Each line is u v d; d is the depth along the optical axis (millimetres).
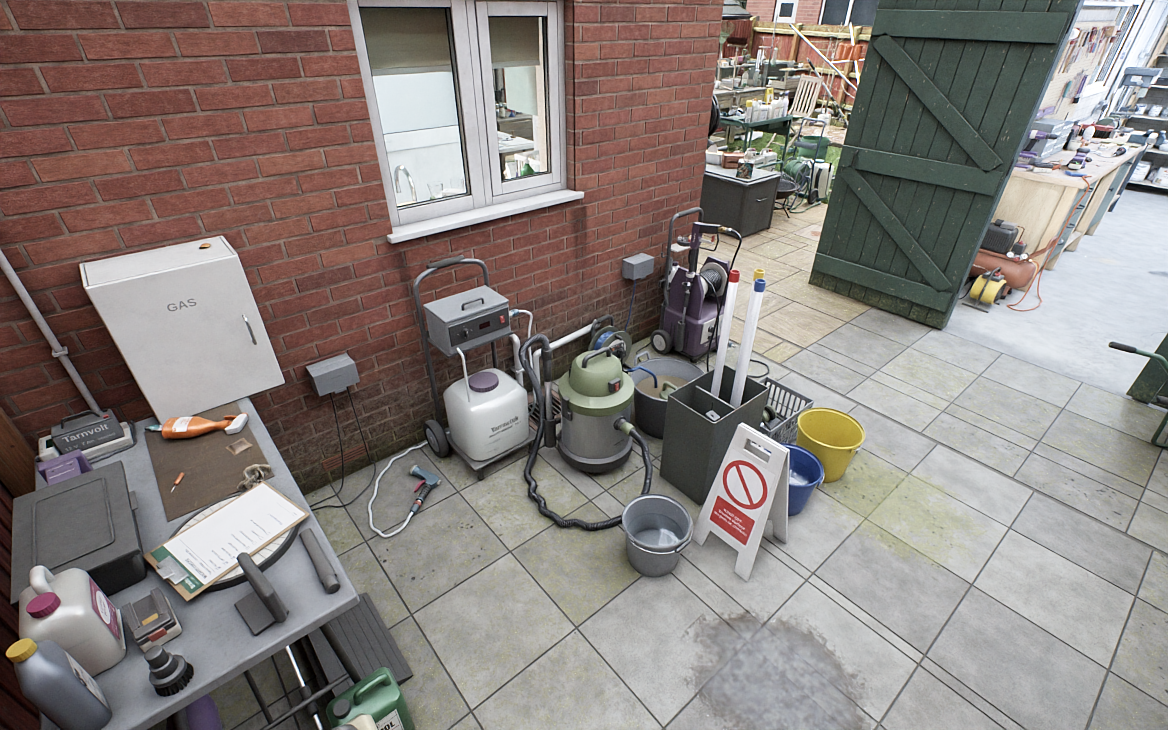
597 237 3114
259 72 1795
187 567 1369
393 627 2053
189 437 1794
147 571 1392
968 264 3695
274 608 1230
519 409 2631
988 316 4170
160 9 1583
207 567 1370
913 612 2126
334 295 2273
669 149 3187
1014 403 3257
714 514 2290
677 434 2496
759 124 5873
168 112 1691
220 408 1942
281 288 2127
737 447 2150
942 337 3898
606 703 1837
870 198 3945
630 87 2810
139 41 1584
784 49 12277
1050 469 2795
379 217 2255
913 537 2426
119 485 1467
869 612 2123
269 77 1818
